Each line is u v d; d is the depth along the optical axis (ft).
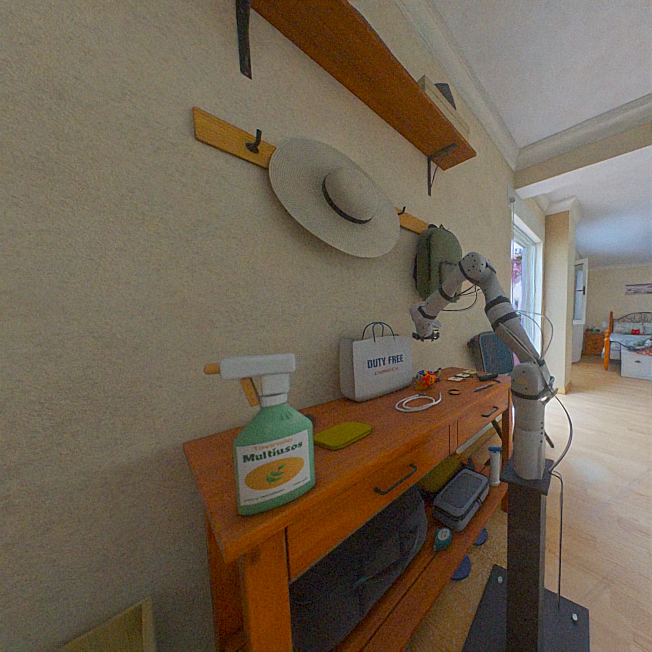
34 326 1.352
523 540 1.991
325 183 2.389
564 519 3.810
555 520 3.789
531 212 8.554
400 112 3.103
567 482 4.671
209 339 1.935
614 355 14.923
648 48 4.152
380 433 1.967
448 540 2.727
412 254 3.780
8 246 1.287
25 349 1.334
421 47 3.772
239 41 2.006
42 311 1.370
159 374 1.729
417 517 2.569
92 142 1.478
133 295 1.624
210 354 1.943
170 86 1.721
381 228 2.995
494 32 3.938
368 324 3.162
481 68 4.508
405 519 2.448
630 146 5.487
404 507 2.559
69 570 1.469
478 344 5.122
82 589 1.507
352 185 2.409
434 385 3.371
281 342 2.350
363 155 3.008
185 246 1.809
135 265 1.626
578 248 15.991
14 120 1.288
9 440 1.308
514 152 6.614
